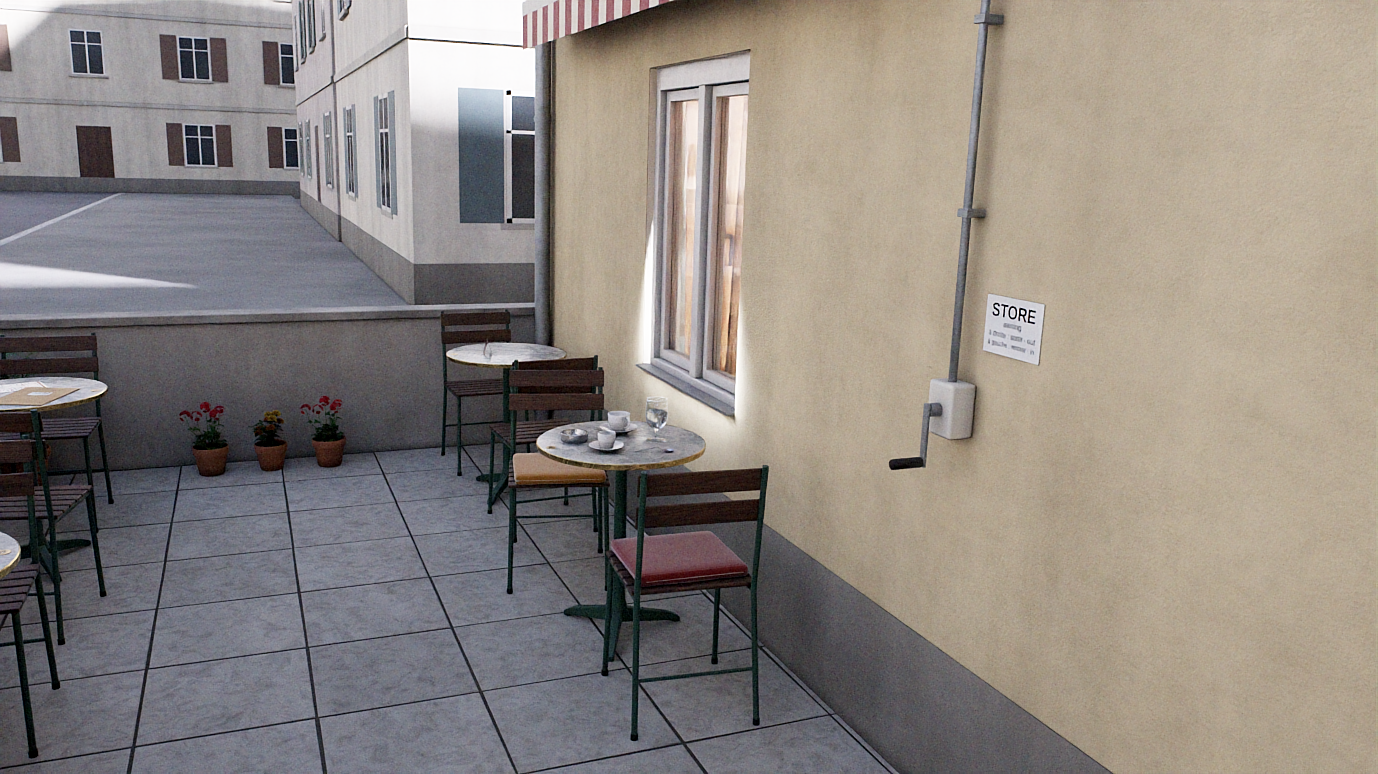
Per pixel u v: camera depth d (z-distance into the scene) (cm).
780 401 363.0
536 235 612.5
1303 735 185.9
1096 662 231.4
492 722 327.4
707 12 401.2
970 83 260.3
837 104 318.3
